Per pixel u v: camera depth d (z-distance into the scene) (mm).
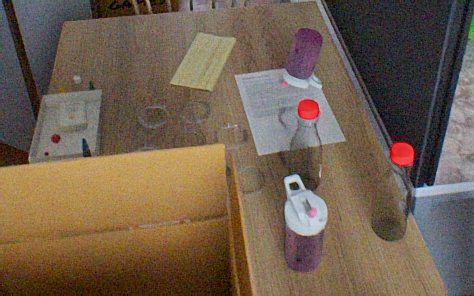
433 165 1279
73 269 928
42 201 847
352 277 1086
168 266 956
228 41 1699
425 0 1163
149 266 949
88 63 1642
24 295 947
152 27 1788
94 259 921
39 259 904
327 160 1327
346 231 1169
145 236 908
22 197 838
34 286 938
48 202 850
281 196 1244
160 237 914
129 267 944
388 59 1407
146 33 1761
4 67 2030
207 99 1507
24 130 2189
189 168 852
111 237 899
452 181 1329
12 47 1946
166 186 865
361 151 1348
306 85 1502
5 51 1977
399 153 1043
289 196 1071
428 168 1296
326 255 1125
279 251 1134
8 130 2243
